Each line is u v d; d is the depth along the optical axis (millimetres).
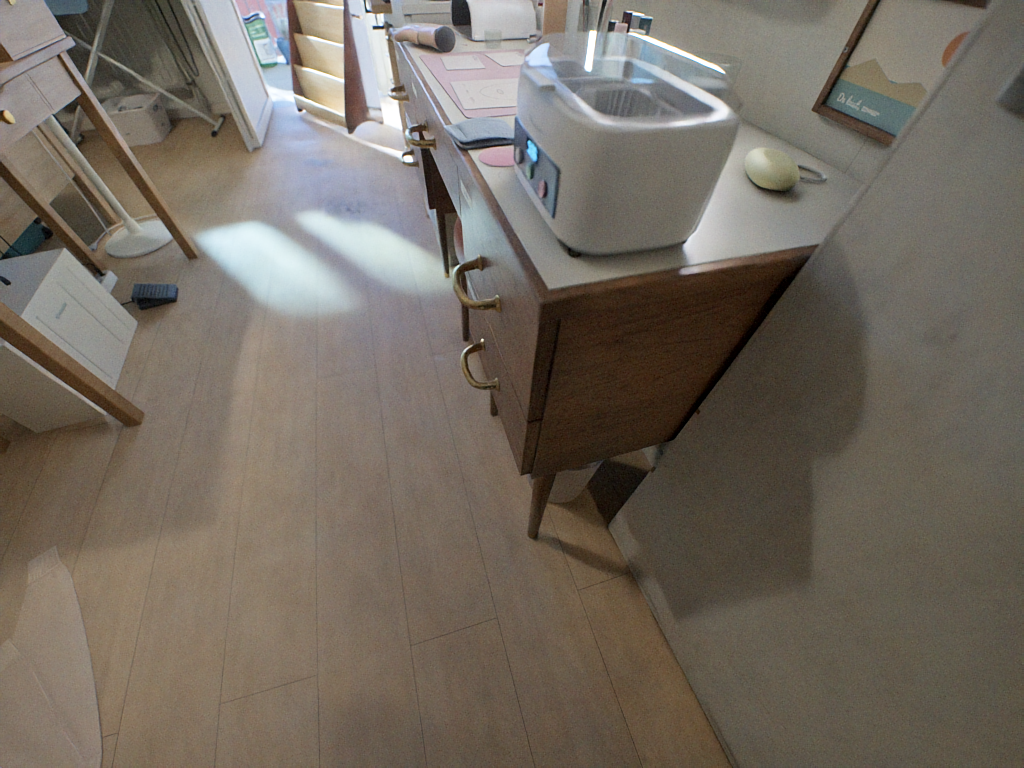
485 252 443
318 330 1336
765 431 411
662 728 696
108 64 2310
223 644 767
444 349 1287
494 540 908
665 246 318
